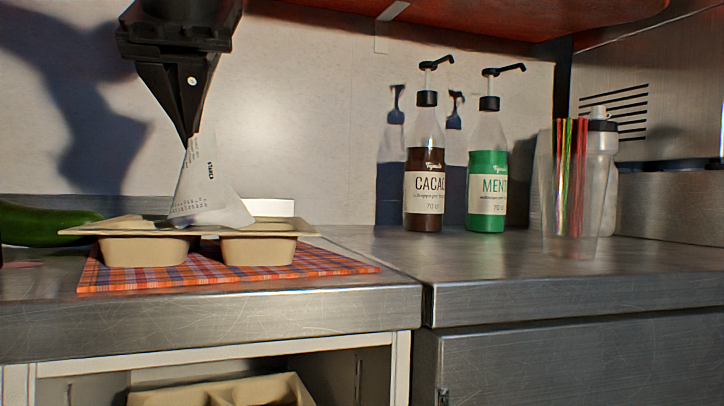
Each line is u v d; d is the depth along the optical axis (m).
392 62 0.957
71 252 0.476
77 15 0.765
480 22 0.938
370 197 0.954
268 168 0.880
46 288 0.319
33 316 0.286
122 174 0.797
